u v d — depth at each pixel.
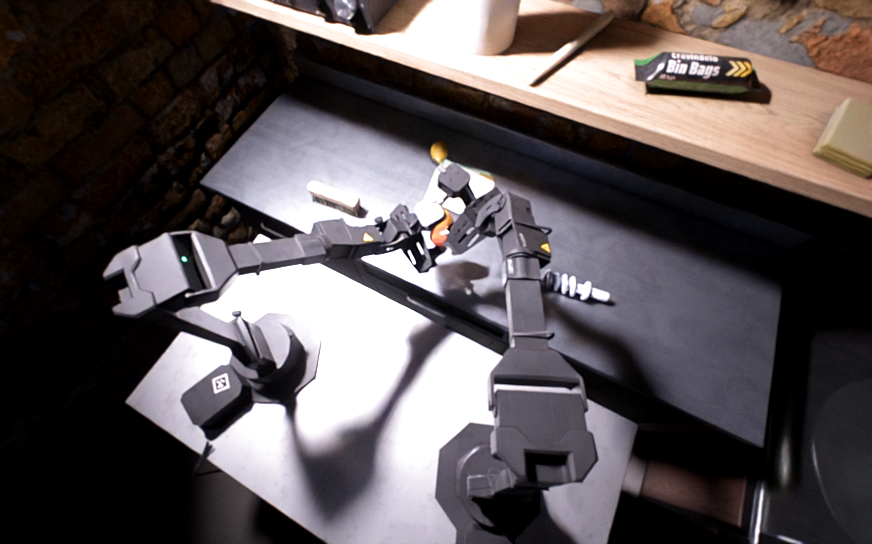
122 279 0.436
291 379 0.794
